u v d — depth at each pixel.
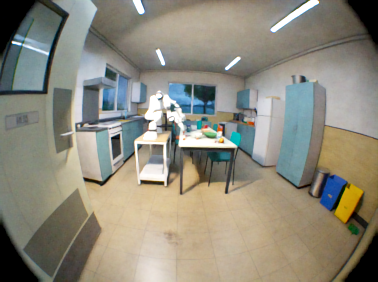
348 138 0.988
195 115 5.264
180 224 1.258
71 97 0.655
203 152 3.936
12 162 0.155
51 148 0.487
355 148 0.824
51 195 0.427
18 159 0.203
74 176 0.714
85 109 1.898
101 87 2.057
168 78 4.896
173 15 1.526
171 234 1.102
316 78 1.598
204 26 1.858
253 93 4.123
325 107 1.498
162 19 1.624
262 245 0.885
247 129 3.784
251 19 1.388
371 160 0.449
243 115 4.831
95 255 0.614
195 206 1.589
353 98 0.796
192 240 1.042
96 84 1.766
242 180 2.293
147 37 2.233
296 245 0.733
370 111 0.460
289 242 0.810
